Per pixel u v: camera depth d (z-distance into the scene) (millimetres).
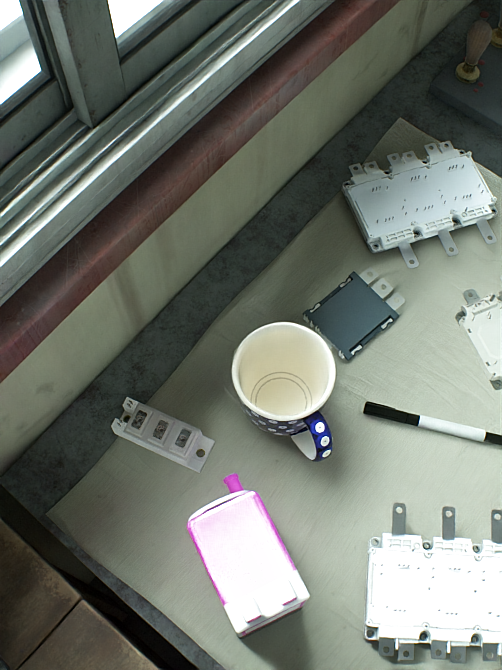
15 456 765
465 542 711
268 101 655
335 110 878
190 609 710
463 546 710
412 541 713
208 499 751
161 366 806
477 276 845
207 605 711
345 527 739
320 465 763
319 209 879
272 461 765
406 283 841
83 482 758
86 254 591
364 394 792
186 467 763
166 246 750
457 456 766
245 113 644
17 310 573
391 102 940
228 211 816
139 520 743
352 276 834
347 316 817
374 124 927
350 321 814
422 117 931
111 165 579
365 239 852
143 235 627
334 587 717
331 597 713
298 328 719
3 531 699
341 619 705
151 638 1410
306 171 900
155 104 615
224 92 645
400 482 756
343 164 904
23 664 654
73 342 717
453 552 708
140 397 793
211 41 646
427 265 850
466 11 1004
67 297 590
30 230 576
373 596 693
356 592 715
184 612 709
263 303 833
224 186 770
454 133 922
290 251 857
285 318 826
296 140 843
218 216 804
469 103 918
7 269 553
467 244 860
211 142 632
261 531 627
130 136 609
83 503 749
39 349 672
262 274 846
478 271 847
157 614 709
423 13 906
